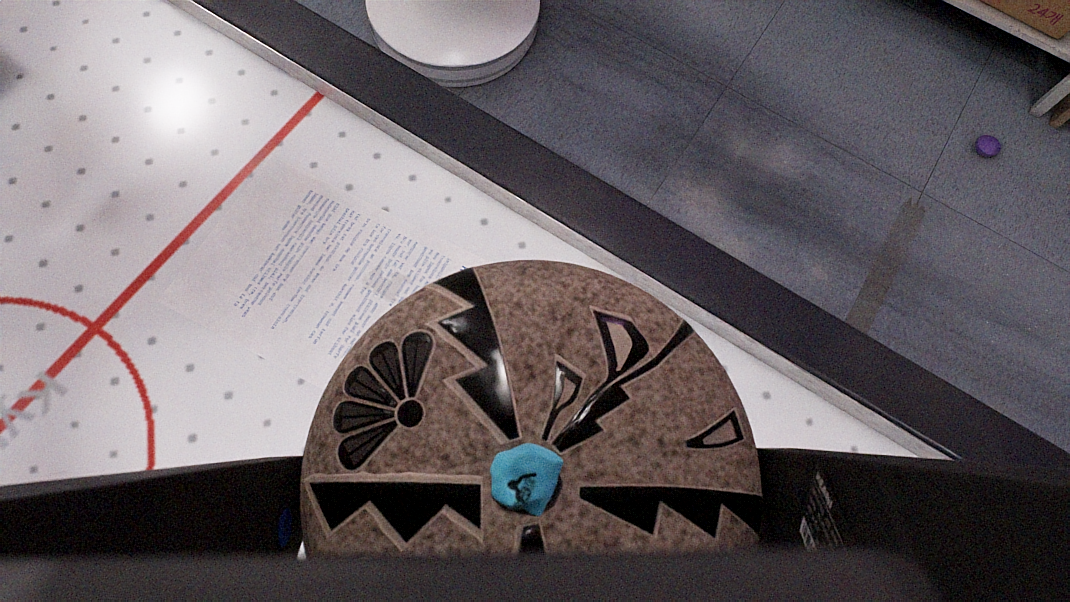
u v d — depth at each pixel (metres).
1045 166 1.457
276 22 0.511
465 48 1.376
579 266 0.119
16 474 0.406
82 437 0.416
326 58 0.501
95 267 0.456
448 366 0.104
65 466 0.409
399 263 0.469
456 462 0.099
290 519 0.110
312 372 0.438
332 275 0.463
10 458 0.409
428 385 0.103
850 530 0.081
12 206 0.468
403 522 0.098
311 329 0.448
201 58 0.521
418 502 0.098
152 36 0.526
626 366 0.104
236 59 0.523
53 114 0.496
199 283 0.455
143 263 0.459
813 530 0.093
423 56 1.375
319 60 0.500
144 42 0.524
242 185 0.484
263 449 0.419
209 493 0.084
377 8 1.407
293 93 0.515
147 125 0.497
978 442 0.423
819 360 0.437
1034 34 1.385
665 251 0.459
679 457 0.101
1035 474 0.059
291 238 0.471
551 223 0.471
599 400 0.102
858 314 1.306
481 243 0.478
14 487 0.065
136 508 0.069
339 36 0.509
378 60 0.503
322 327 0.449
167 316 0.446
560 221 0.465
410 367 0.105
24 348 0.433
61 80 0.507
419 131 0.483
